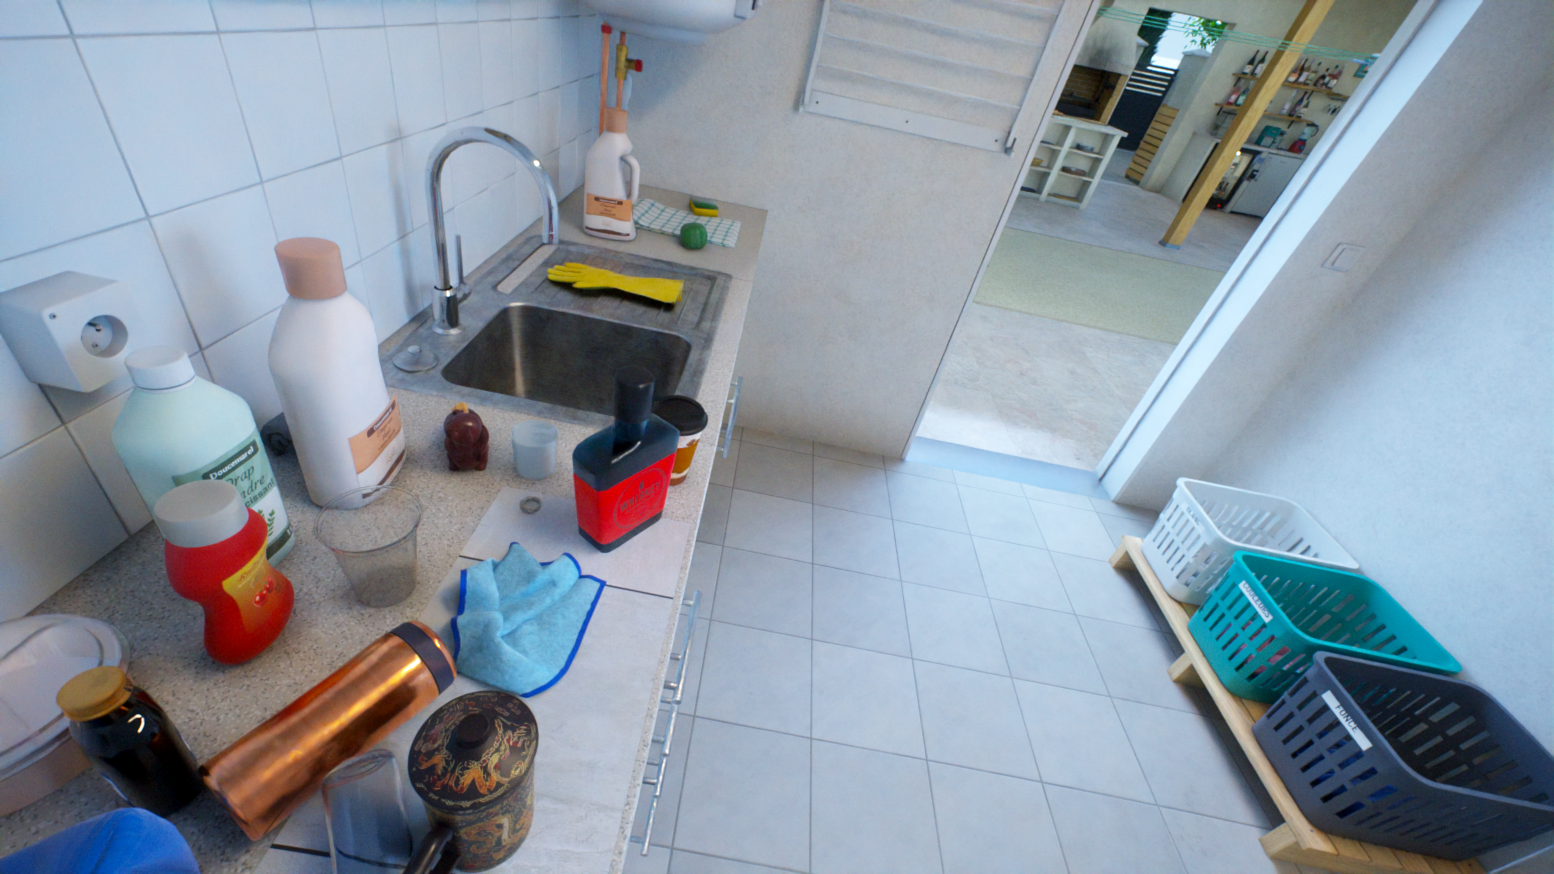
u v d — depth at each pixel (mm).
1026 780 1576
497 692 478
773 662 1727
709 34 1515
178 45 621
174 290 665
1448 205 1856
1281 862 1529
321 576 675
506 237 1477
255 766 459
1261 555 1816
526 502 817
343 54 837
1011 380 3432
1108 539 2435
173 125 630
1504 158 1747
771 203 2085
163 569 651
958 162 1955
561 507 821
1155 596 2054
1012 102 1847
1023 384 3418
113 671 431
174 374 525
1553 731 1423
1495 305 1691
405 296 1100
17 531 568
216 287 713
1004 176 1964
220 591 525
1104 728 1739
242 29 685
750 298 2287
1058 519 2483
